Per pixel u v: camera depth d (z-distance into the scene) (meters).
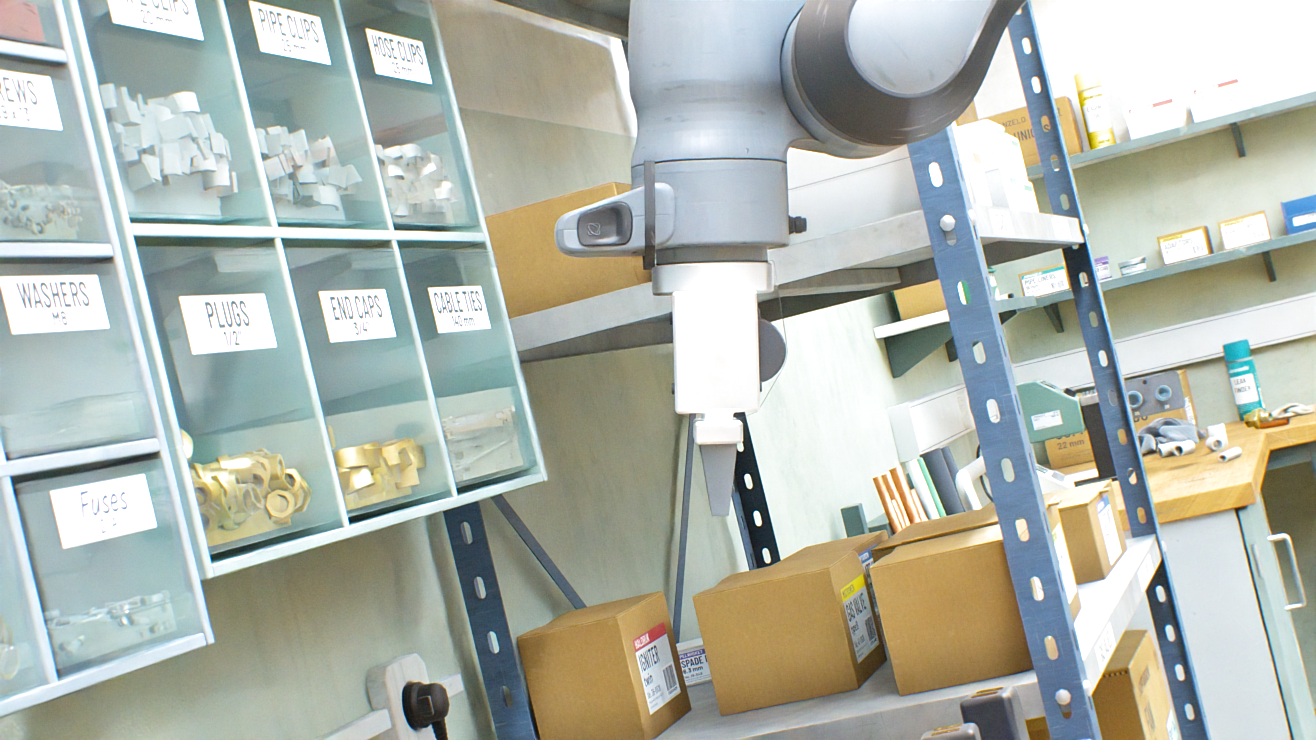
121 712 1.405
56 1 1.211
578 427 2.352
